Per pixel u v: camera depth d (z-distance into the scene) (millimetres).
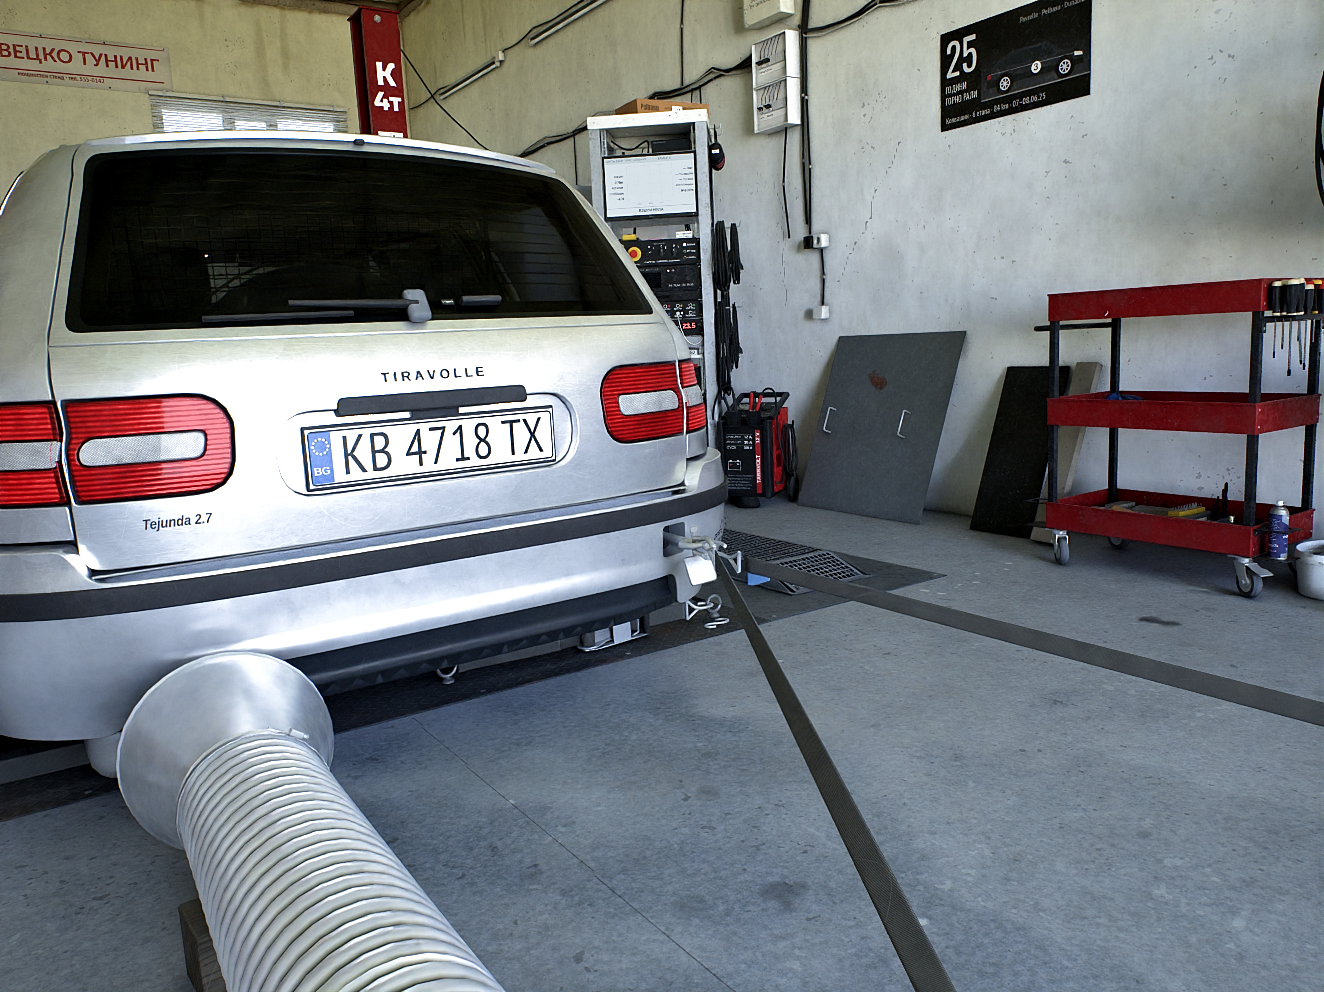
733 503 5275
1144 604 3056
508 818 1867
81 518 1679
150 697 1602
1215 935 1413
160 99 8420
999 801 1840
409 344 1944
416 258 2771
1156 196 3714
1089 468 4085
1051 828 1733
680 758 2097
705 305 5076
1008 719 2220
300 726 1583
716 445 5186
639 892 1595
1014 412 4252
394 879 1042
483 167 2301
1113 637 2754
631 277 2394
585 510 2229
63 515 1672
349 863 1056
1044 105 4042
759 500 5331
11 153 7870
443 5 8670
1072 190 3991
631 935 1480
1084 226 3968
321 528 1864
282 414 1802
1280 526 2986
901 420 4622
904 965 929
